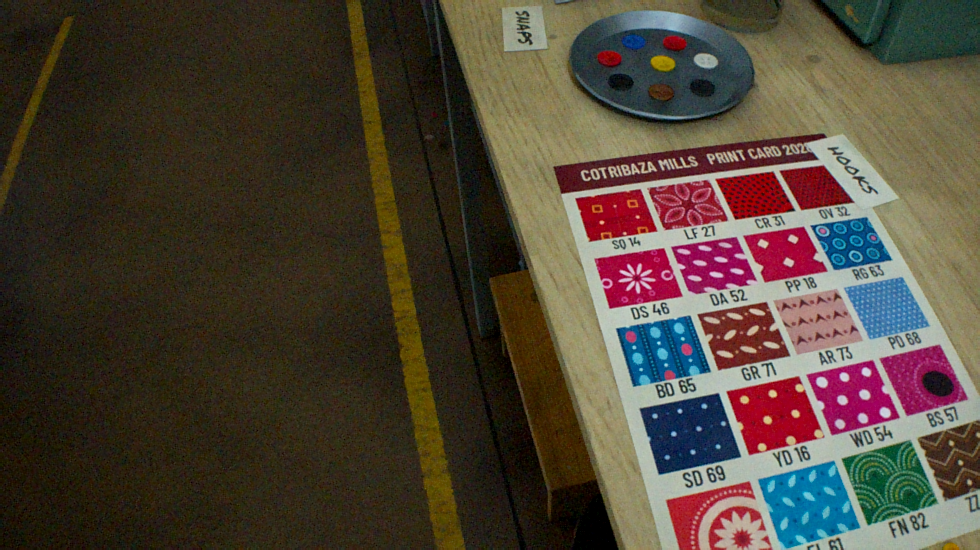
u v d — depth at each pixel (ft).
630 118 1.615
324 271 5.168
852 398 1.156
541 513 4.013
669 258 1.360
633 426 1.153
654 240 1.388
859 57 1.753
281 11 7.489
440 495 4.106
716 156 1.527
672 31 1.821
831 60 1.744
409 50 6.822
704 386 1.189
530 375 3.713
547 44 1.810
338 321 4.892
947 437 1.097
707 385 1.190
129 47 7.341
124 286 5.187
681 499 1.072
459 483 4.147
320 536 3.974
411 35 6.988
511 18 1.891
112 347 4.843
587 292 1.322
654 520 1.056
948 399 1.140
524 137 1.589
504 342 4.499
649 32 1.820
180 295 5.103
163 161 6.051
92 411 4.523
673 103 1.634
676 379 1.201
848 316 1.258
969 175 1.474
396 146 5.953
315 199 5.624
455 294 4.985
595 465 1.142
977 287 1.283
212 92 6.634
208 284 5.152
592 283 1.332
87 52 7.387
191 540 3.966
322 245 5.322
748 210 1.427
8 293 5.216
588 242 1.393
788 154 1.524
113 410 4.524
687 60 1.738
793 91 1.664
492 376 4.577
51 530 3.995
